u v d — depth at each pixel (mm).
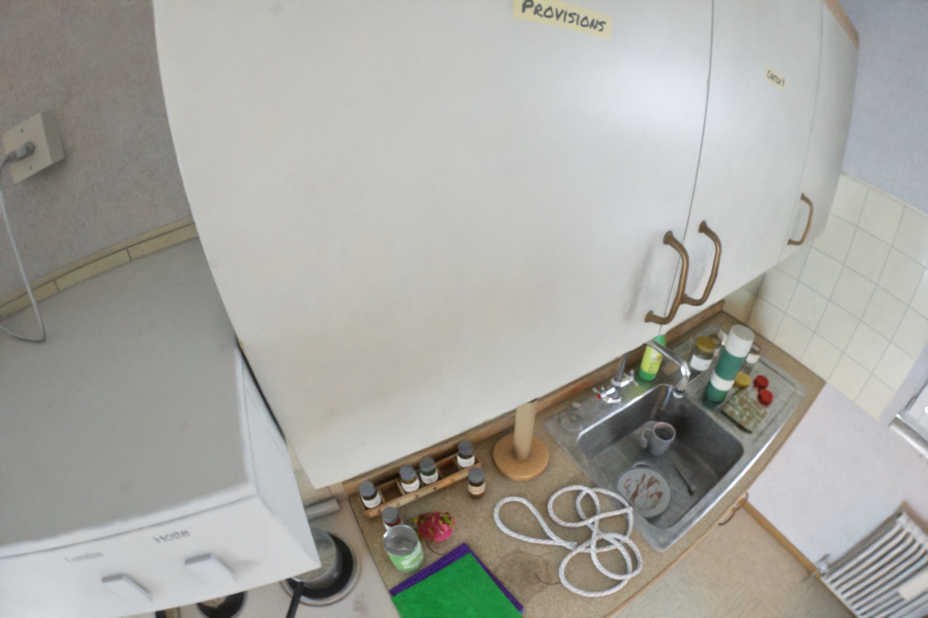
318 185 248
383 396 374
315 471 381
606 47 290
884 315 835
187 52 161
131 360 263
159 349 275
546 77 283
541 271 391
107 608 167
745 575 1284
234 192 221
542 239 370
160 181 426
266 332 282
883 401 866
